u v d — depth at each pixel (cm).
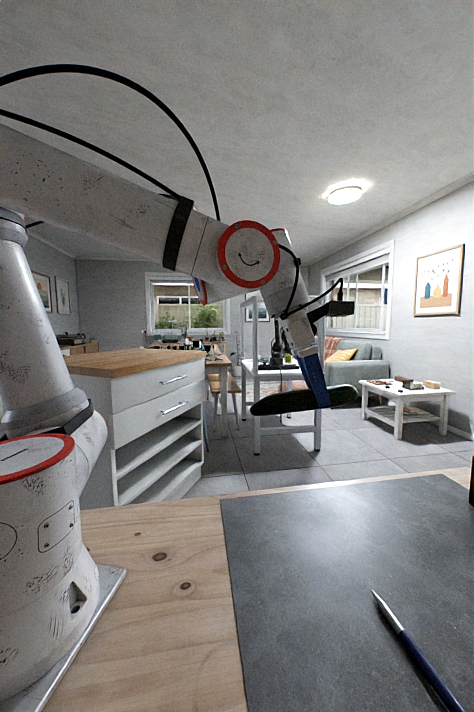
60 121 167.3
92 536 44.6
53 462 27.7
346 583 36.0
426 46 123.9
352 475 185.5
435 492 55.1
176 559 40.1
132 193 27.2
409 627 30.7
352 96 150.9
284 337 251.0
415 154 203.5
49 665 26.6
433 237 272.1
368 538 43.5
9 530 25.0
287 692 25.4
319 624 31.1
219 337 521.1
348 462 202.9
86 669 27.4
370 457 210.1
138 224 27.6
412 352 302.1
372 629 30.6
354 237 397.8
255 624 31.2
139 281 515.5
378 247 351.7
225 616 32.2
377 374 329.0
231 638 29.9
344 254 433.6
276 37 119.4
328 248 457.0
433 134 182.0
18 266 37.7
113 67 132.6
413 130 178.1
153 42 121.1
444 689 24.7
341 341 395.1
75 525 31.1
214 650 28.8
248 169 221.2
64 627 28.0
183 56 127.5
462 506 50.8
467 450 220.1
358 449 223.6
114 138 183.0
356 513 49.2
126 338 521.8
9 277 36.4
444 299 260.5
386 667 27.2
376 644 29.1
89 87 143.6
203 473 189.8
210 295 41.4
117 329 517.5
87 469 36.7
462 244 240.6
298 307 43.9
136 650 28.9
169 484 155.3
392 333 332.1
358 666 27.3
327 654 28.3
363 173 228.7
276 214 312.8
